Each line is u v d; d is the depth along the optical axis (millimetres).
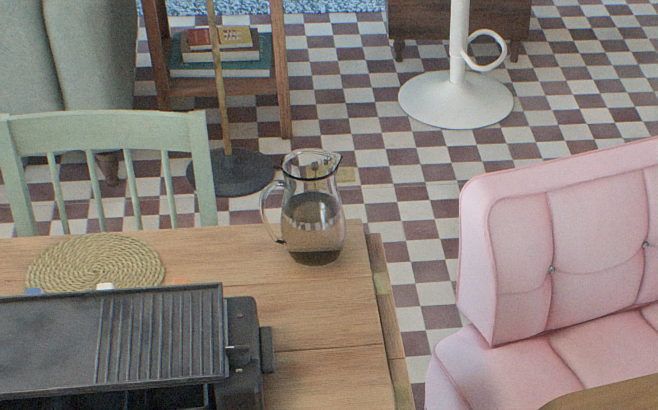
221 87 3129
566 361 2148
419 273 3052
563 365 2126
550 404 1864
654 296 2248
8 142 1881
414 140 3547
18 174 1918
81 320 1551
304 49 3936
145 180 3288
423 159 3469
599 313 2194
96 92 2986
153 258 1813
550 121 3686
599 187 2047
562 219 2022
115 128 1920
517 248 1996
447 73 3844
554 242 2042
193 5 4107
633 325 2215
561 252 2047
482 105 3681
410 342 2843
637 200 2084
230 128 3527
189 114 1915
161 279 1776
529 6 3791
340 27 4076
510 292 2050
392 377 1702
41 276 1761
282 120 3447
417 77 3821
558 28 4185
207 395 1540
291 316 1738
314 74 3812
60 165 3317
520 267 2014
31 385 1453
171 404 1538
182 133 1930
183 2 4126
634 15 4309
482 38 3855
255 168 3320
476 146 3545
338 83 3778
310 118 3602
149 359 1500
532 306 2075
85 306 1573
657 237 2141
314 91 3729
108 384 1453
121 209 3177
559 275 2089
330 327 1725
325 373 1649
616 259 2097
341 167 3397
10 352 1495
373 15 4163
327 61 3884
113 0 3079
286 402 1600
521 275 2023
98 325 1545
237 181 3268
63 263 1789
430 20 3785
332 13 4153
